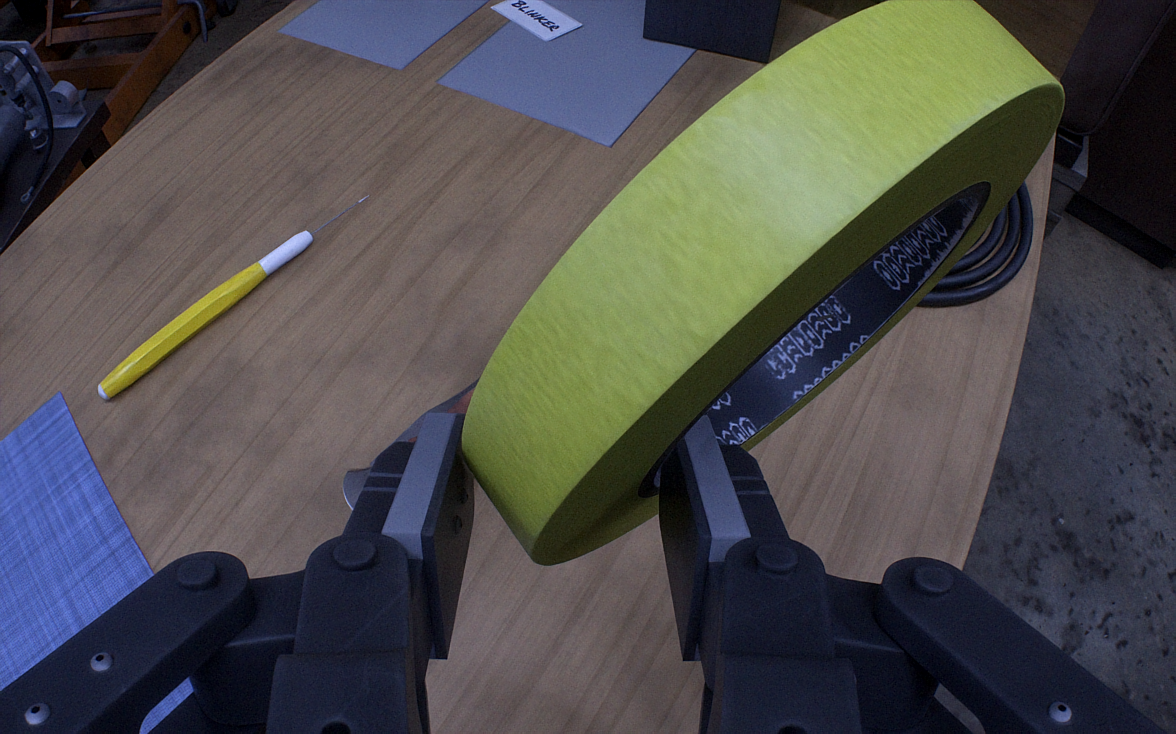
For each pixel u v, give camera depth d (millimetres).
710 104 403
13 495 274
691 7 407
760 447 291
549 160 377
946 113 69
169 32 1764
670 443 102
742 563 83
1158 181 1269
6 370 311
